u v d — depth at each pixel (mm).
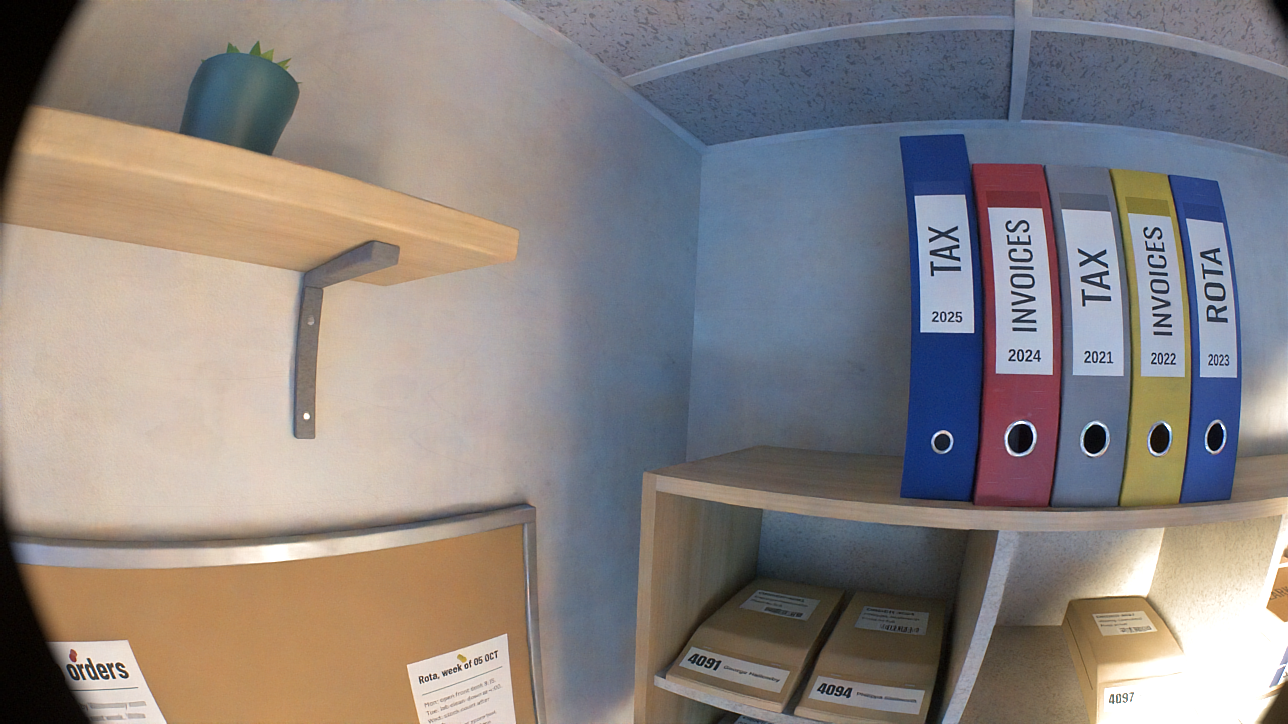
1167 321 266
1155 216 271
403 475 416
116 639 109
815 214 792
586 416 655
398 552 390
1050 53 400
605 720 669
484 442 508
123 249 166
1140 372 282
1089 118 497
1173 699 186
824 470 571
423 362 441
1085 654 349
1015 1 335
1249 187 321
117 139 75
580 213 633
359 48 330
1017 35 391
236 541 248
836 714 396
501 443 529
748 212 857
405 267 314
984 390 371
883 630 520
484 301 506
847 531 711
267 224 189
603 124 662
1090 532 495
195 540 217
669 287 826
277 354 305
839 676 445
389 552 381
